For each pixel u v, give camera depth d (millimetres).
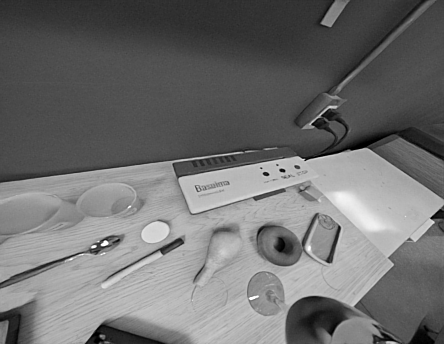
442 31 263
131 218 270
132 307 198
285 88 275
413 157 701
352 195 518
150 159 362
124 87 183
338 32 203
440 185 657
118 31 135
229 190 273
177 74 189
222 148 428
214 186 271
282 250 292
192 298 217
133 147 299
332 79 292
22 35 120
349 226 368
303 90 296
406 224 482
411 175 727
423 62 335
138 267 216
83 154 273
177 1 129
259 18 160
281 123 397
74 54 141
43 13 113
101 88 176
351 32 209
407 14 204
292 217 348
